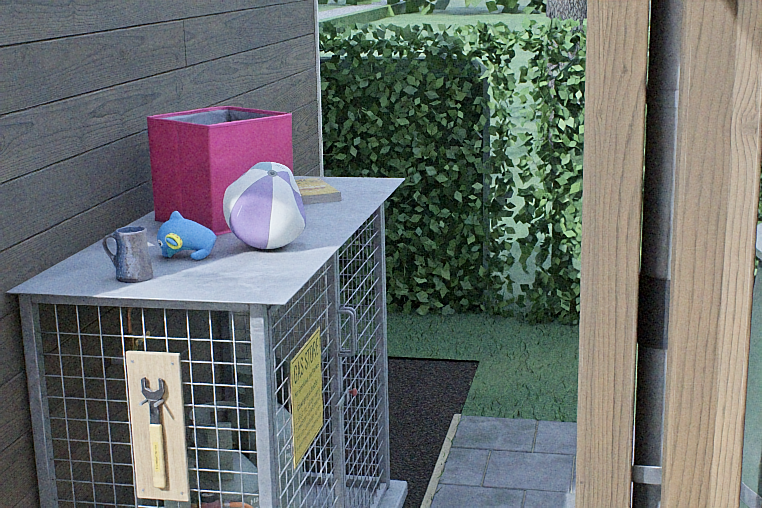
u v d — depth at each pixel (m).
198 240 2.619
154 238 2.853
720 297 1.328
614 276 1.774
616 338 1.798
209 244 2.626
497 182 5.438
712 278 1.324
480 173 5.569
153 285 2.439
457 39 5.299
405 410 4.544
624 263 1.766
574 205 5.434
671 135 1.797
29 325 2.467
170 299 2.340
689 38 1.263
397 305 5.723
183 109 3.388
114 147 2.930
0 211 2.396
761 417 1.772
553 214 5.479
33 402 2.514
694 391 1.362
